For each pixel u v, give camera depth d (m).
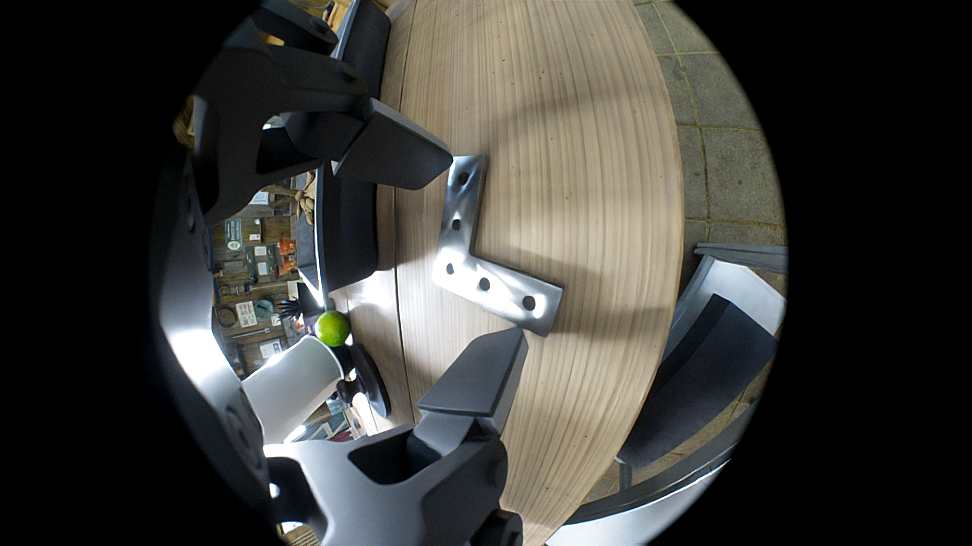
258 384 0.112
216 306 1.662
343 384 0.174
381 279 0.145
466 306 0.088
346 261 0.117
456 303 0.092
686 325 0.365
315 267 0.311
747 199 0.255
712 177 0.339
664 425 0.321
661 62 0.346
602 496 0.580
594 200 0.050
